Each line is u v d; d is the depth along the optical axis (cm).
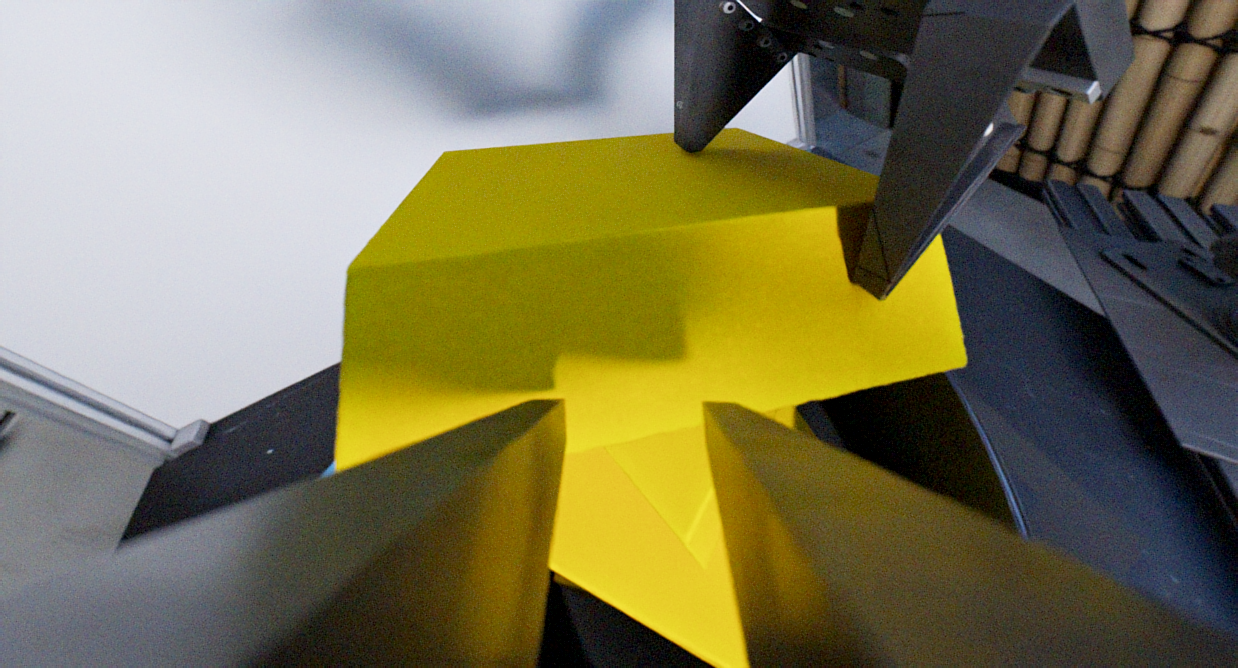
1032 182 118.4
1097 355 34.1
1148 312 33.2
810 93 58.0
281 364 42.6
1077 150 105.0
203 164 33.4
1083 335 35.5
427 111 39.2
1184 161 87.9
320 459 37.3
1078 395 32.1
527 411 6.7
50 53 27.5
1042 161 113.6
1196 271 34.3
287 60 33.1
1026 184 119.1
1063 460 29.1
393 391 8.4
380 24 34.9
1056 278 99.9
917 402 23.6
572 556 17.7
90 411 35.3
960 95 8.1
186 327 37.5
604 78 45.8
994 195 123.8
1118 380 32.5
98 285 33.5
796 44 16.8
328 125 36.1
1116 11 9.3
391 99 37.4
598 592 16.7
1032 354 34.9
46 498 52.8
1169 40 81.7
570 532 18.4
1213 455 25.9
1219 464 25.8
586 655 25.1
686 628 15.6
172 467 38.8
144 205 32.8
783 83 58.0
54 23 27.1
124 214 32.5
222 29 30.7
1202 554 24.7
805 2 12.5
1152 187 95.2
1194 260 34.8
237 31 31.1
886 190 9.4
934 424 22.2
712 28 15.7
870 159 146.0
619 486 19.5
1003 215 117.4
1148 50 84.8
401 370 8.5
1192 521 25.8
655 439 17.6
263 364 41.8
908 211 9.1
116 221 32.4
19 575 48.1
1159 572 24.4
